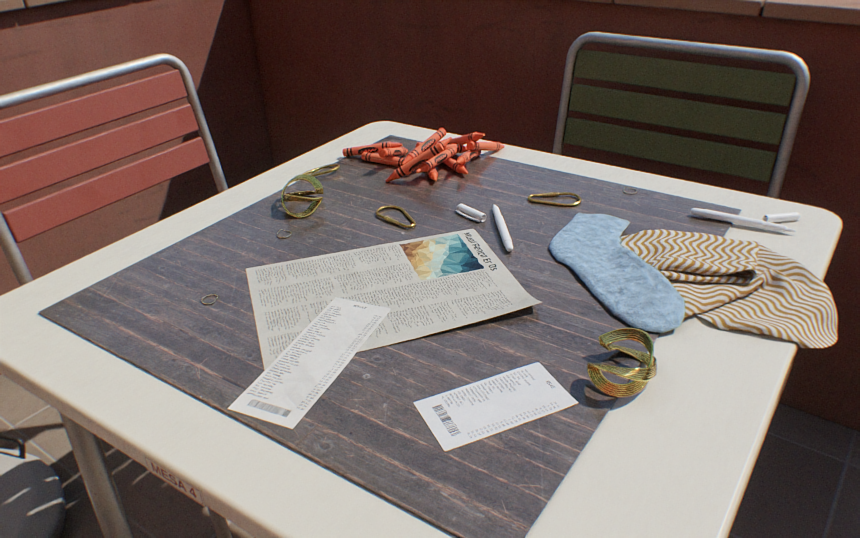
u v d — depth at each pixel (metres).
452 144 1.143
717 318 0.739
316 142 2.290
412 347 0.716
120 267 0.880
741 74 1.323
